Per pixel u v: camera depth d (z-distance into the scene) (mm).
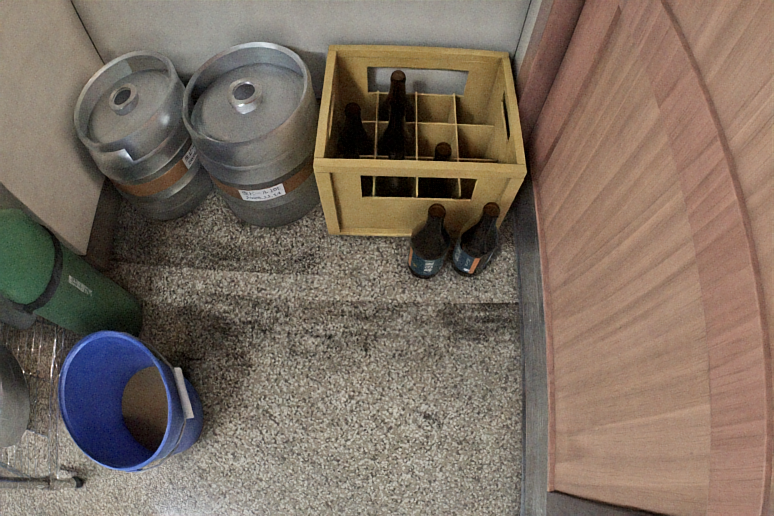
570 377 703
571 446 652
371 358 942
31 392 836
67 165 822
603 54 615
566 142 783
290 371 923
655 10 439
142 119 832
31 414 811
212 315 965
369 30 898
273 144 801
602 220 633
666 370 426
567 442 671
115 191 1036
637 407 474
